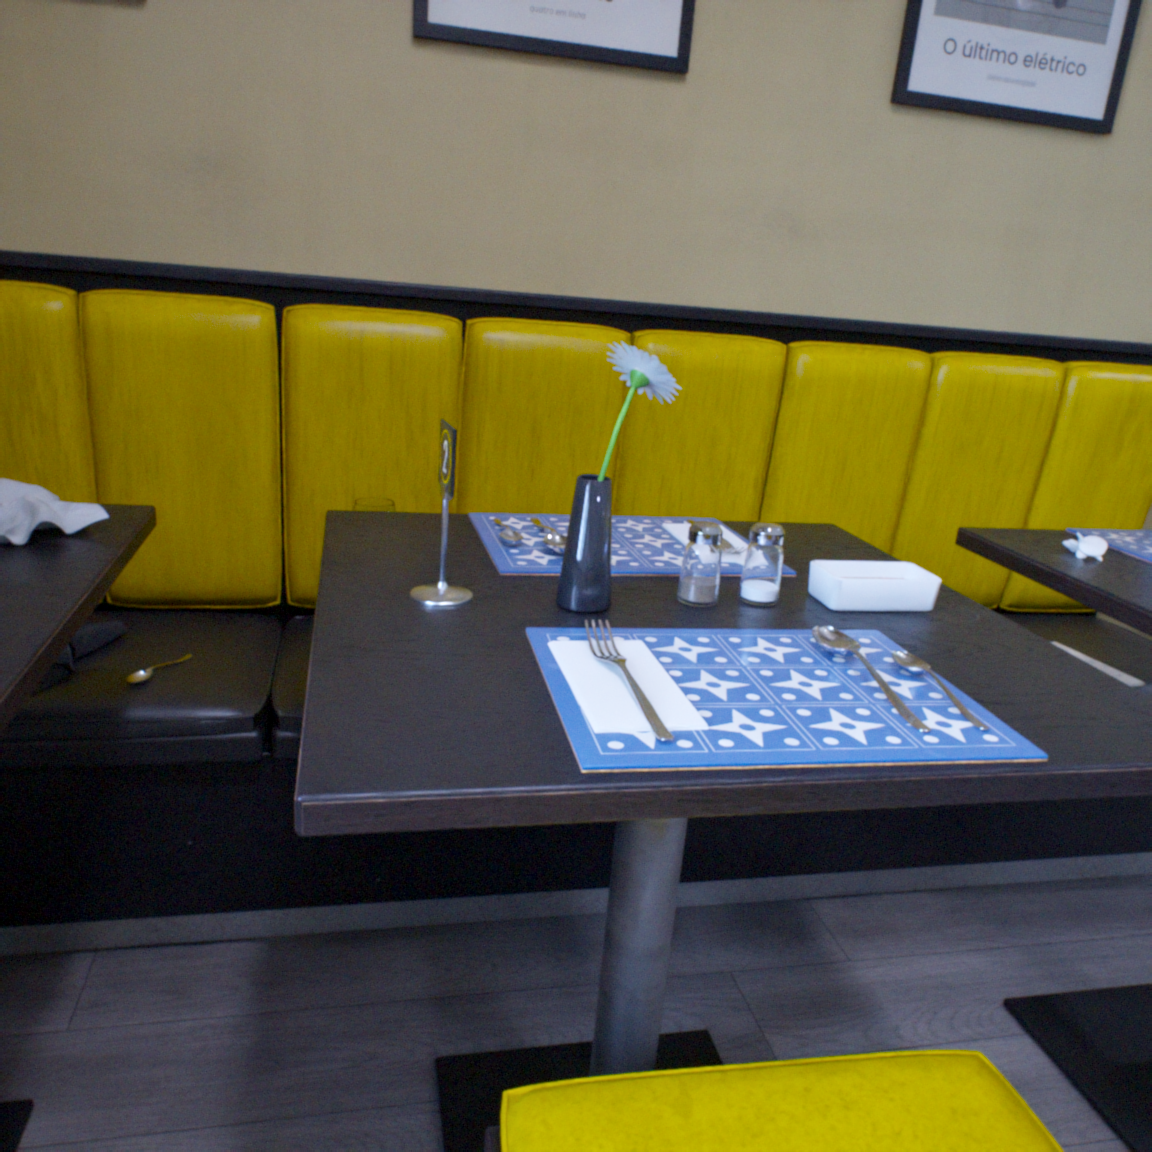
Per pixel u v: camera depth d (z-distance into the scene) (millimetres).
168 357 1463
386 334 1522
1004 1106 752
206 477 1547
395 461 1600
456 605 894
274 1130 1205
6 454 1470
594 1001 1467
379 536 1103
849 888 1779
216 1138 1188
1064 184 1865
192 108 1510
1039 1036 1449
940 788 657
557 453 1655
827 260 1809
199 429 1516
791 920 1698
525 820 593
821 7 1667
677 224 1728
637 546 1134
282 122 1543
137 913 1423
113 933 1485
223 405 1506
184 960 1480
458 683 728
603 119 1646
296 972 1475
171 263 1556
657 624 892
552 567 1023
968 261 1871
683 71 1632
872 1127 715
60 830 1358
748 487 1756
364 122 1569
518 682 739
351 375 1529
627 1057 1084
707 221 1738
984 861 1757
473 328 1566
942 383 1766
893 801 652
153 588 1601
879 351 1730
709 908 1712
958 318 1904
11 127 1467
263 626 1637
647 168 1687
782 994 1516
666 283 1757
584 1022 1424
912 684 788
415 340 1534
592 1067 1122
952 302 1890
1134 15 1770
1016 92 1775
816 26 1675
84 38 1452
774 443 1760
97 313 1426
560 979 1507
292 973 1472
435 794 575
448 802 578
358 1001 1427
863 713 724
